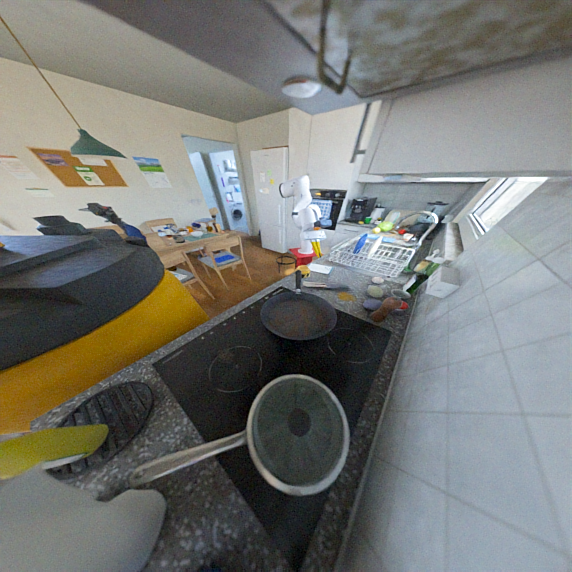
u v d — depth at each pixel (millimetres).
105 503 247
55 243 544
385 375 420
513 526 115
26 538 141
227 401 364
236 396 373
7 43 1086
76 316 404
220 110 2078
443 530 145
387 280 830
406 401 309
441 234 1250
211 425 328
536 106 180
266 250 3251
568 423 123
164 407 358
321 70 148
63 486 211
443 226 1445
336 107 263
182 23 126
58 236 612
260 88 212
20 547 135
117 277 474
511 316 228
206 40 140
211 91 1643
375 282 790
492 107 195
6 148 1398
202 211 2894
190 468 282
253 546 222
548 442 126
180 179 2408
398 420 294
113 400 368
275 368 429
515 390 167
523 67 170
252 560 214
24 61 1249
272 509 244
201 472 278
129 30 985
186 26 128
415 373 343
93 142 1138
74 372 453
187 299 866
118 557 174
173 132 2087
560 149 188
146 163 2057
